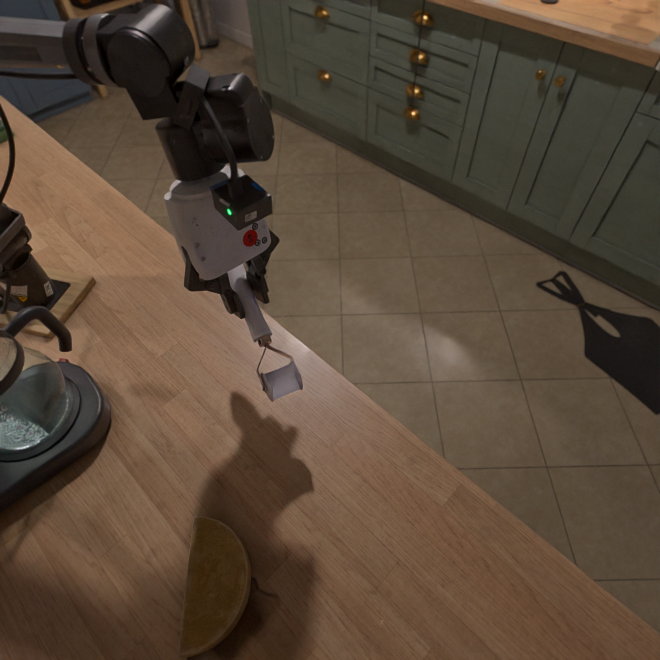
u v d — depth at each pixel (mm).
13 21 413
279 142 2717
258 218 443
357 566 538
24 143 1110
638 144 1534
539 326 1858
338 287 2011
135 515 579
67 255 869
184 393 683
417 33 1861
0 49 407
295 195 2409
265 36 2513
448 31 1773
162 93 400
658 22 1448
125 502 589
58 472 606
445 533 558
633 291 1929
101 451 631
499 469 1510
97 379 701
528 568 533
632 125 1513
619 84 1478
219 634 479
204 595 498
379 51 2040
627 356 1758
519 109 1757
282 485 597
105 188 993
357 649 490
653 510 1421
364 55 2110
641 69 1407
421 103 2045
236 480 603
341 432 640
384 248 2152
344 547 551
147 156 2660
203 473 609
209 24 3434
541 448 1550
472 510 573
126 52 376
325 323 1892
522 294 1962
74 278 811
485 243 2157
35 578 538
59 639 502
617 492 1456
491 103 1822
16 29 402
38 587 533
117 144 2744
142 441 639
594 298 1940
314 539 557
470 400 1664
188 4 3286
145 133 2812
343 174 2510
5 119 559
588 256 1981
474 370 1740
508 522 564
